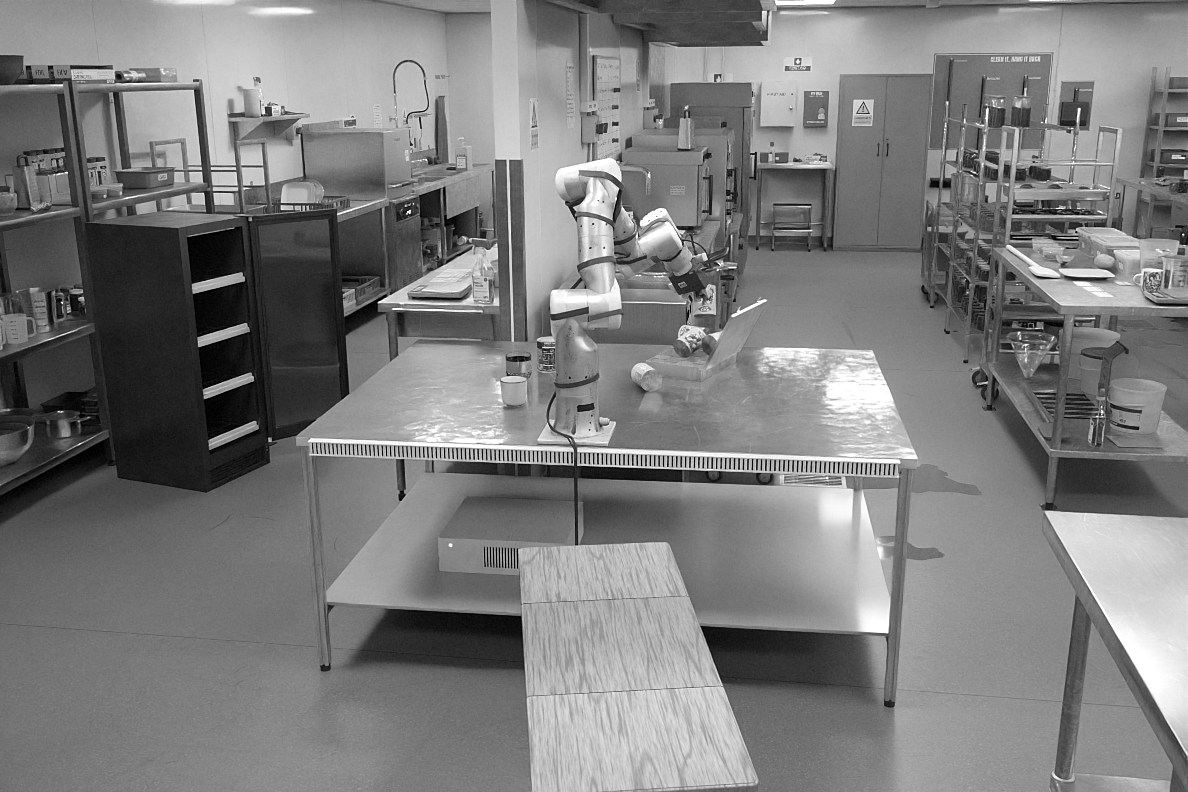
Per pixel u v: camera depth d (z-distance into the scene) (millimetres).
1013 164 6122
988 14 11603
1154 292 4744
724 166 7292
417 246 9458
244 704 3422
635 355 4335
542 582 2461
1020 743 3196
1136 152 11739
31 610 4036
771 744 3200
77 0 6003
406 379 4015
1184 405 6406
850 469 3156
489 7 11507
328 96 9352
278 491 5176
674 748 1853
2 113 5460
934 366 7291
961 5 11618
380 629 3880
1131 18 11408
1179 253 8430
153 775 3077
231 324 5380
